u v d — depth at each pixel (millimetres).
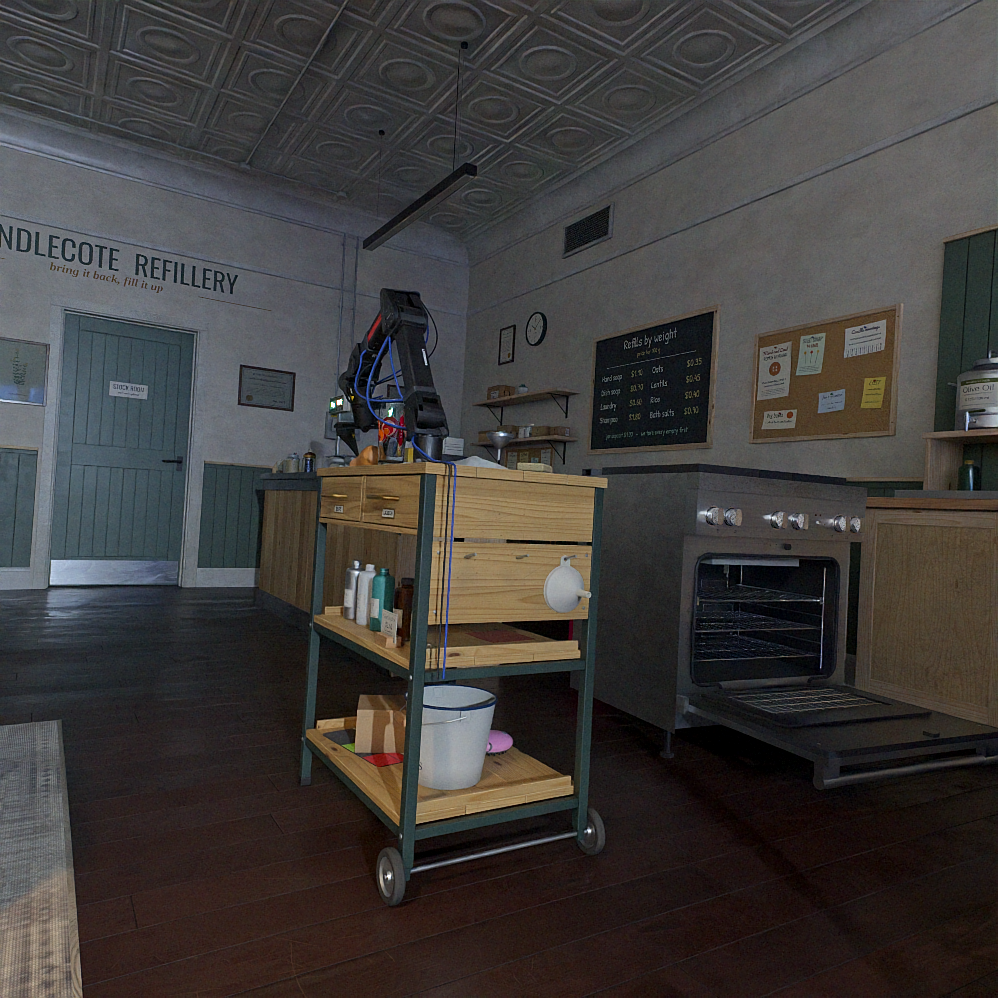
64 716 2514
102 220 5683
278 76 4574
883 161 3704
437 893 1493
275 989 1188
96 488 5780
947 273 3371
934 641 2854
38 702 2661
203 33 4215
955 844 1897
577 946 1343
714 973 1293
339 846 1670
